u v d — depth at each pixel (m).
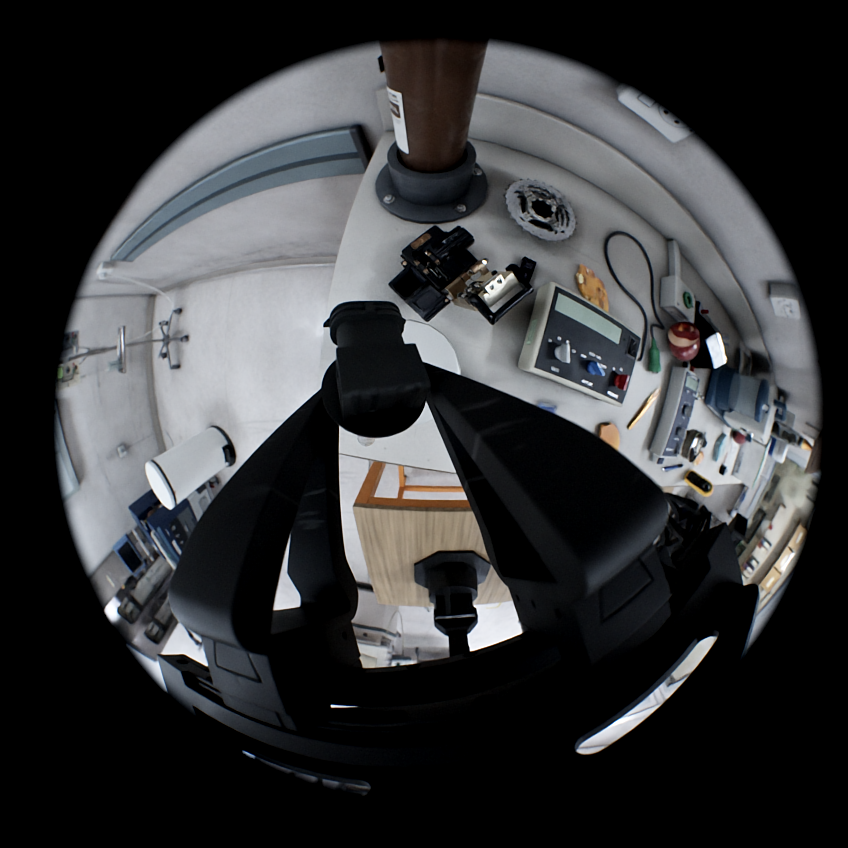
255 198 0.291
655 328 0.283
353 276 0.259
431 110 0.065
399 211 0.223
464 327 0.288
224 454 1.215
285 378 1.161
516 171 0.200
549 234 0.212
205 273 0.765
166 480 0.654
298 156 0.181
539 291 0.256
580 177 0.192
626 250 0.238
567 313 0.237
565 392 0.321
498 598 0.599
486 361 0.304
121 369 0.448
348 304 0.059
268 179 0.221
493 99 0.081
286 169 0.209
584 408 0.330
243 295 0.964
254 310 1.008
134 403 0.807
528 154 0.183
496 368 0.307
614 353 0.253
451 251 0.215
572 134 0.105
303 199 0.367
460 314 0.282
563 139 0.122
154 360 0.981
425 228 0.240
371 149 0.218
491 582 0.558
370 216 0.228
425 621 2.111
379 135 0.179
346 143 0.179
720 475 0.452
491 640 2.520
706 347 0.230
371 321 0.061
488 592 0.579
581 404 0.328
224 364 1.095
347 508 1.466
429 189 0.182
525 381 0.314
